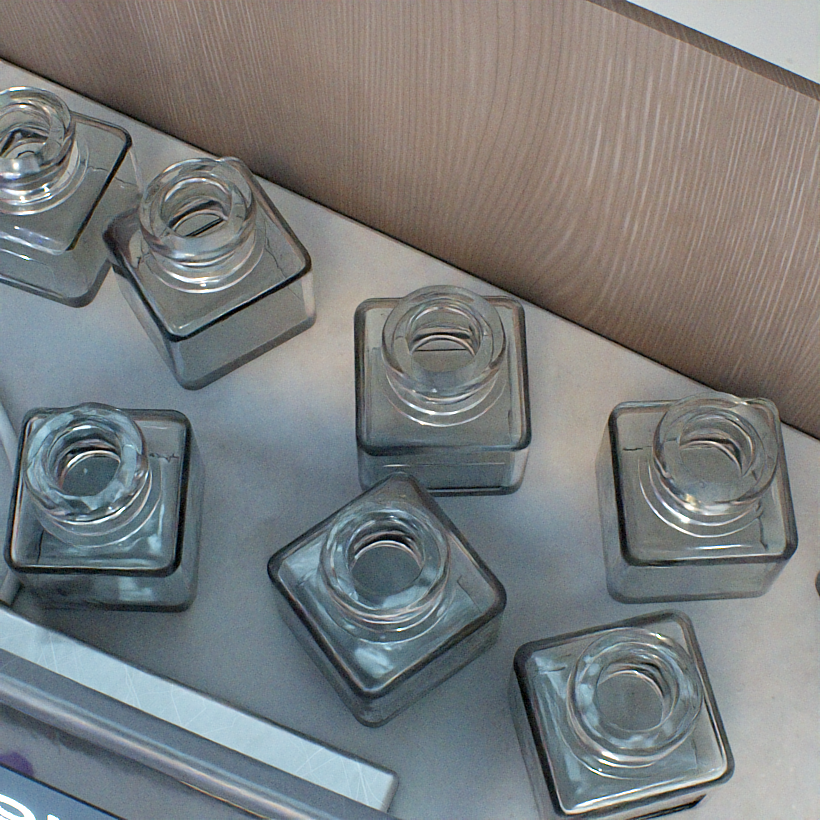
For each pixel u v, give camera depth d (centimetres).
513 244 48.4
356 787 43.0
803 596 46.2
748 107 37.2
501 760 44.2
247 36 45.9
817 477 47.9
